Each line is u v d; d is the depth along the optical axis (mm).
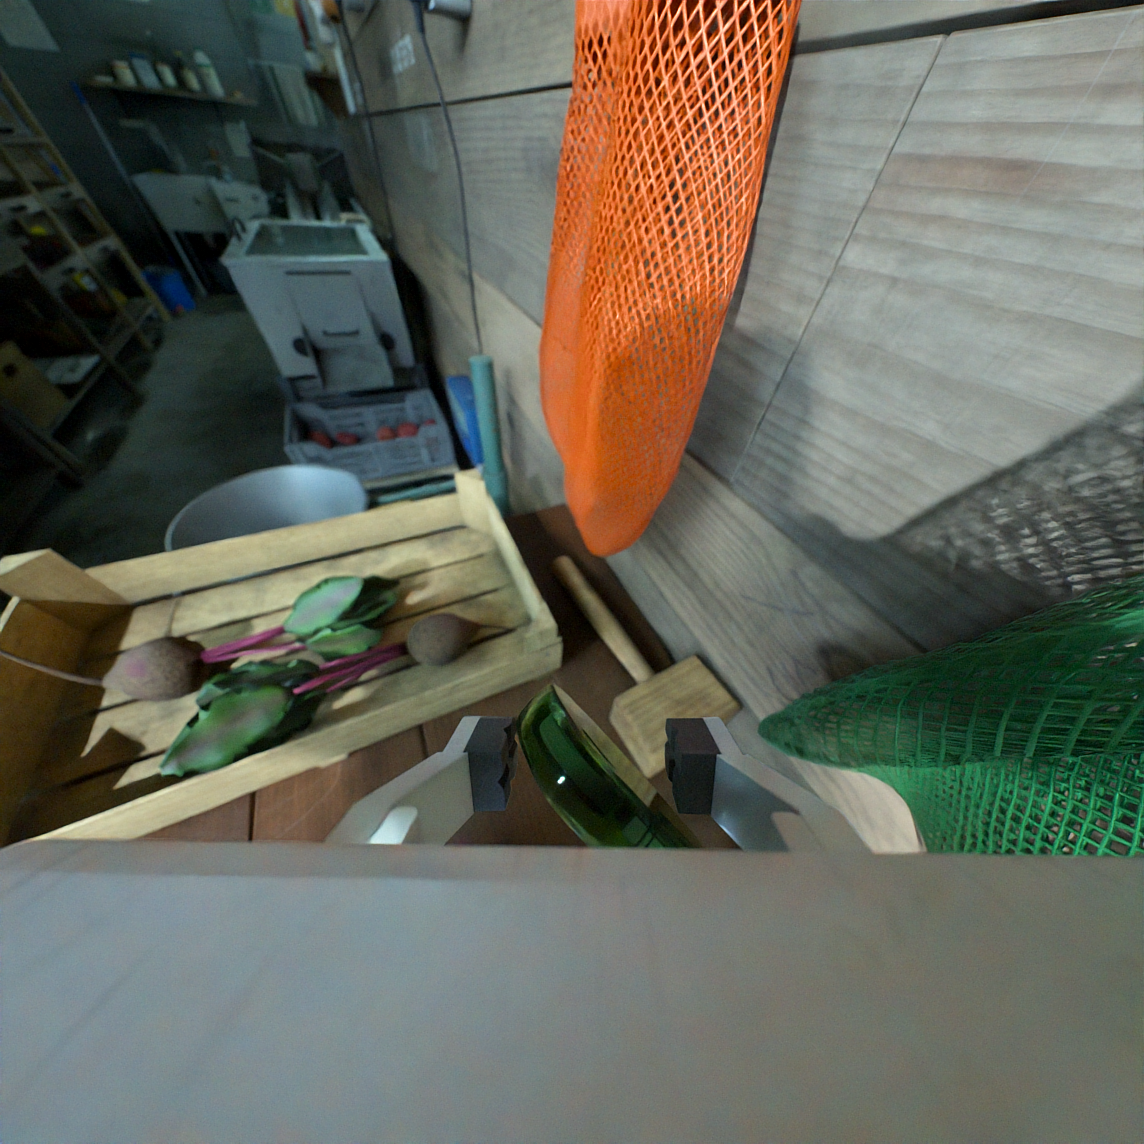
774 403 244
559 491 684
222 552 446
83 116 3158
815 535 245
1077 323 131
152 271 3359
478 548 551
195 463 2004
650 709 359
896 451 191
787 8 156
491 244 627
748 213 180
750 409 264
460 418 937
